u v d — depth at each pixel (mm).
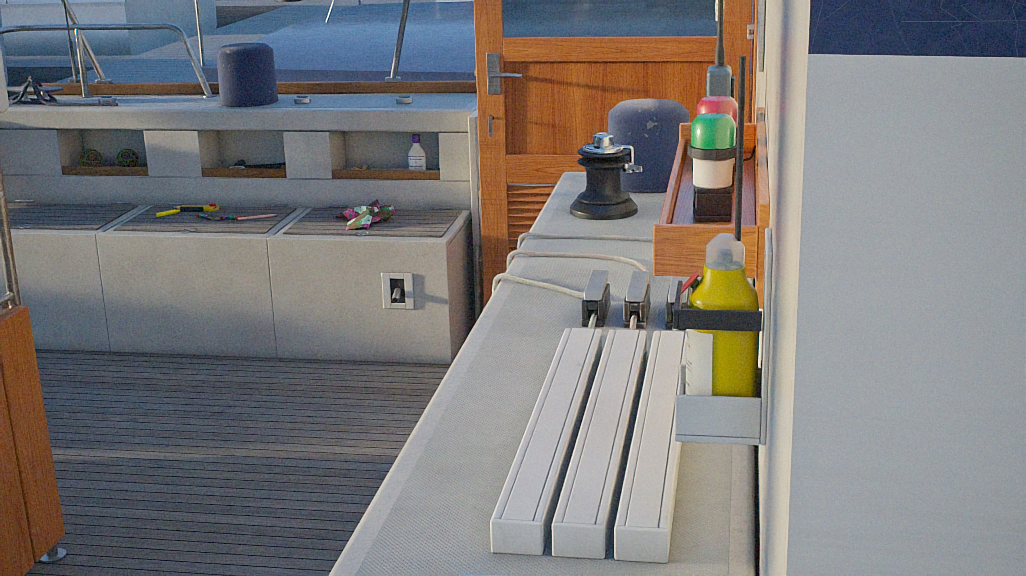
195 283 4744
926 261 681
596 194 2889
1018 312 679
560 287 2401
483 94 4520
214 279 4726
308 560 3385
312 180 5040
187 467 3929
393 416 4250
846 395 713
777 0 1333
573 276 2489
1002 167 658
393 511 1607
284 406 4353
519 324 2240
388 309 4648
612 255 2582
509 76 4435
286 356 4772
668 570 1457
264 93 5056
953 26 642
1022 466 705
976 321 685
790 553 750
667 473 1592
